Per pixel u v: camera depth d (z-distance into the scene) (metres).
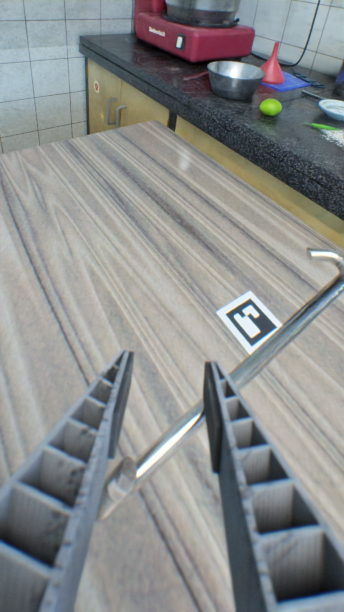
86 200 0.550
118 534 0.235
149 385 0.318
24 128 1.368
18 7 1.161
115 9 1.372
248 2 1.325
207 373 0.111
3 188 0.559
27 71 1.275
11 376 0.315
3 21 1.153
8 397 0.300
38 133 1.414
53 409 0.295
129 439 0.281
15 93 1.285
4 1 1.128
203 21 1.051
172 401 0.308
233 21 1.126
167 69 1.012
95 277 0.420
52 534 0.058
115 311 0.382
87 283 0.411
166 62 1.081
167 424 0.293
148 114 1.047
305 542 0.058
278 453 0.077
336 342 0.372
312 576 0.058
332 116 0.773
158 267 0.442
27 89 1.305
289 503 0.068
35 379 0.315
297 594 0.057
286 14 1.200
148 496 0.252
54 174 0.606
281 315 0.396
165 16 1.117
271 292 0.423
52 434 0.075
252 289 0.424
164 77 0.939
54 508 0.058
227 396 0.105
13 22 1.172
